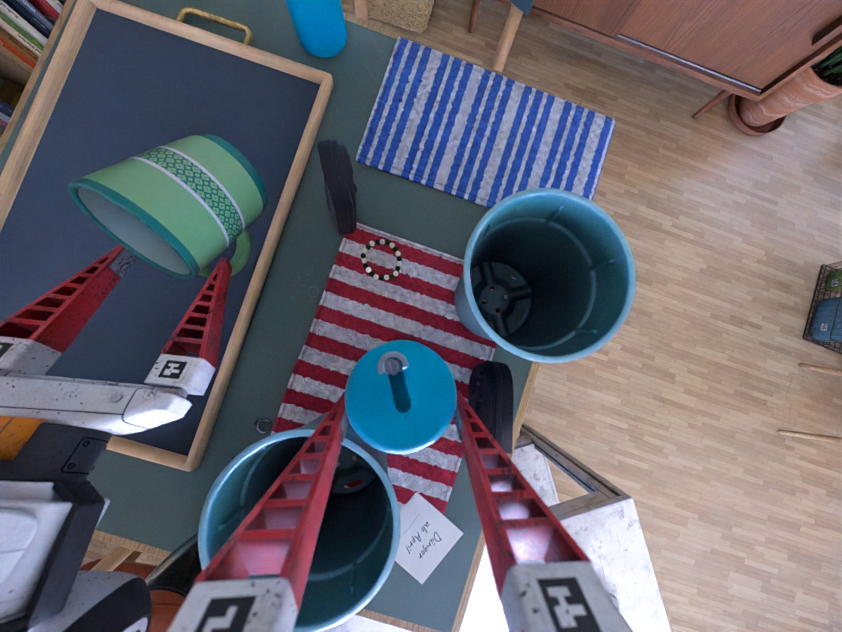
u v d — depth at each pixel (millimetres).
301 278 392
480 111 418
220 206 230
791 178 1260
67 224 372
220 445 373
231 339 364
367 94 413
